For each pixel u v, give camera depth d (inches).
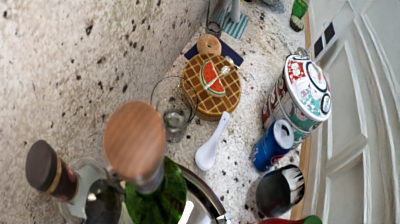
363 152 29.57
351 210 27.98
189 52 21.97
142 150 3.21
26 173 3.47
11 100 4.17
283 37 27.57
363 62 38.40
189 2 17.96
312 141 61.71
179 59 21.27
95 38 8.21
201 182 12.49
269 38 26.47
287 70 14.07
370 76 33.47
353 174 32.05
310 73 12.87
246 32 25.98
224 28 25.24
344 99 47.00
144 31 12.58
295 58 14.27
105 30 8.72
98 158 12.48
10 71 3.84
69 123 8.30
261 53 24.27
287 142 12.75
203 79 18.04
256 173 16.20
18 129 4.81
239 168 16.23
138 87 15.06
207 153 16.18
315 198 45.82
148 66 15.37
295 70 13.41
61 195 4.67
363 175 27.57
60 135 7.79
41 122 6.20
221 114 16.85
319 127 59.58
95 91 9.80
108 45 9.46
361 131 32.60
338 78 54.67
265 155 14.17
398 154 17.65
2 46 3.18
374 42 32.49
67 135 8.38
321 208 40.88
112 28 9.21
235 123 18.38
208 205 14.07
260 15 29.38
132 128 3.37
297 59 14.04
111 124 3.33
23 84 4.65
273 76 22.54
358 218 24.50
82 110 9.13
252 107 19.64
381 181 21.02
